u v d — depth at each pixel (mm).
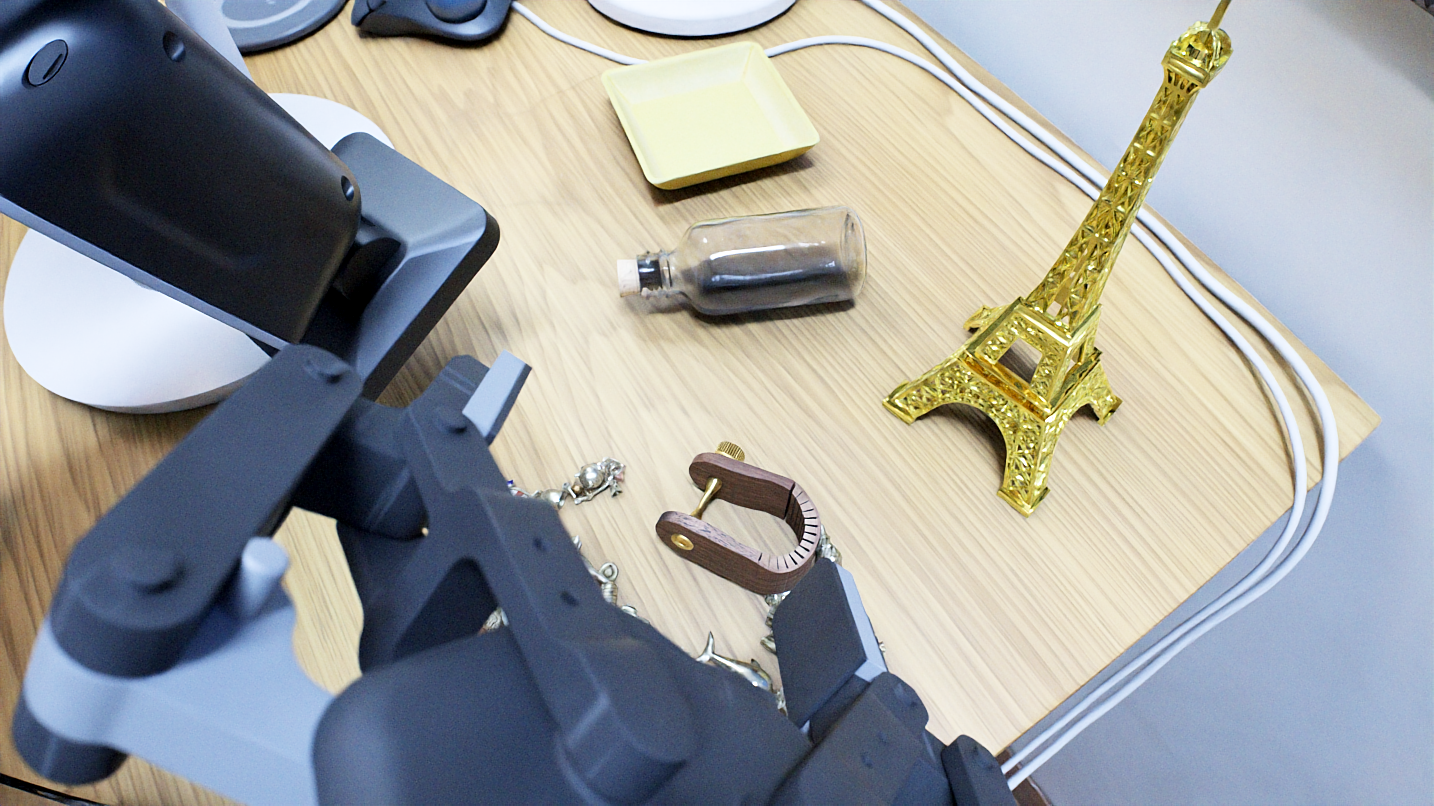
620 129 401
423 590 102
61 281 318
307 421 96
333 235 209
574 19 451
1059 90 423
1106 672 643
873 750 112
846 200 380
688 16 429
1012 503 296
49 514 279
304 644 260
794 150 371
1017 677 265
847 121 411
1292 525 303
